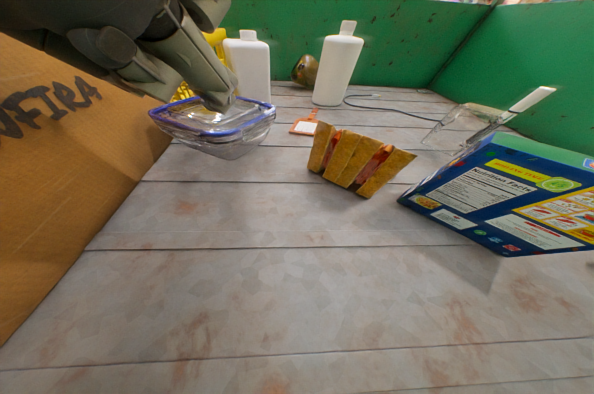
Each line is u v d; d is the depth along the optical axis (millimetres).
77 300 140
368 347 129
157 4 64
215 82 115
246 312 141
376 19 501
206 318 136
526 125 414
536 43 400
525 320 147
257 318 138
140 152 239
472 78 531
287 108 465
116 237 177
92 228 175
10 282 121
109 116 194
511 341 136
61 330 127
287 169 277
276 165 283
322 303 148
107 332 127
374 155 177
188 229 191
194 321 135
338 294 154
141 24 65
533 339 138
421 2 472
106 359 118
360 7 478
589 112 330
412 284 163
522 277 174
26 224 128
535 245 159
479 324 143
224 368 116
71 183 157
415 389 116
